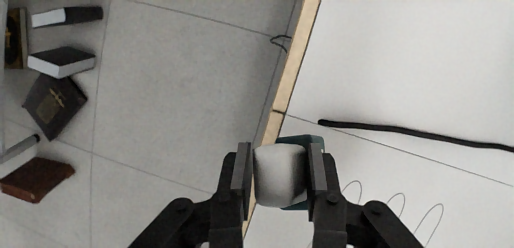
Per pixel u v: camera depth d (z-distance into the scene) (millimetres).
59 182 1115
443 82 227
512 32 206
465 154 244
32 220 1345
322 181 141
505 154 239
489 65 217
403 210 266
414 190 259
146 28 990
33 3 990
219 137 1089
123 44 1014
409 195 261
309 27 225
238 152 161
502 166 243
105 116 1108
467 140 239
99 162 1177
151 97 1066
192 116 1074
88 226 1300
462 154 244
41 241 1387
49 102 1071
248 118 1057
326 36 226
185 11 961
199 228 130
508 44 209
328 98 241
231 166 158
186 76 1030
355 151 253
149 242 114
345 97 239
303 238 285
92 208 1261
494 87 222
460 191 255
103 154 1163
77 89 1082
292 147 161
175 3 955
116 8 975
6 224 1392
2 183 978
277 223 282
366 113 241
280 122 251
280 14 938
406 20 215
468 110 231
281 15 939
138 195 1207
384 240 111
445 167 249
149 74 1040
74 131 1145
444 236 272
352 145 251
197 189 1168
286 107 247
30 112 1096
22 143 1081
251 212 281
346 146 252
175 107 1070
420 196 260
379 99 237
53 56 894
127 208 1236
